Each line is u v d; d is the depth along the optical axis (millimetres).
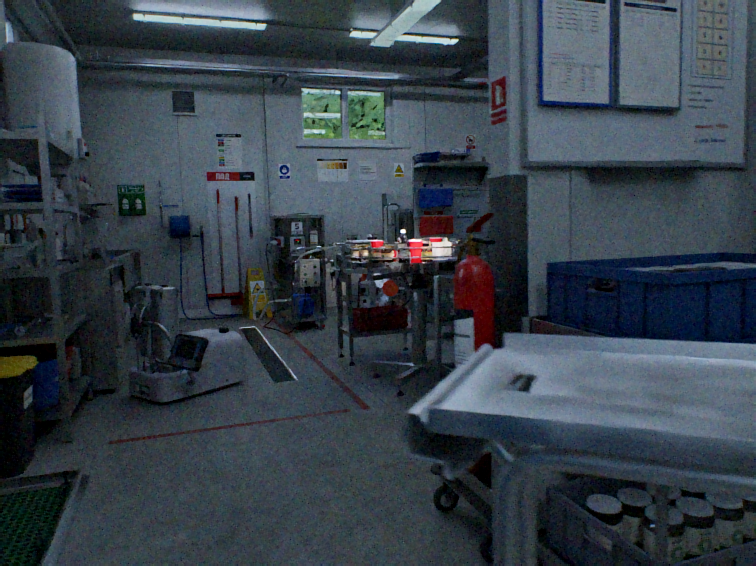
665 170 1684
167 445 2906
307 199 7489
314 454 2737
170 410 3469
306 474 2519
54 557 1921
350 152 7620
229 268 7237
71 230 5966
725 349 685
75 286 3719
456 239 7345
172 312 3607
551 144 1537
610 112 1589
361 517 2134
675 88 1632
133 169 6790
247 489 2390
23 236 4116
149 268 6941
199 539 2014
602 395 564
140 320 3461
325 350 5008
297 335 5735
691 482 500
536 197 1550
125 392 3885
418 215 5472
